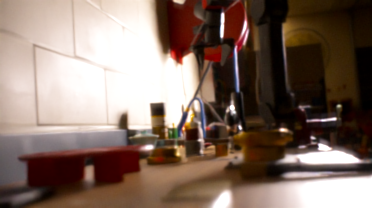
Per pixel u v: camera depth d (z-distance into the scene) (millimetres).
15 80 837
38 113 909
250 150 758
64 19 1071
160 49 2058
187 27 2276
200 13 1254
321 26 18900
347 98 18048
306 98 8188
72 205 459
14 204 455
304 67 8229
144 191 527
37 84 916
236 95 1647
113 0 1448
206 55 2263
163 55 2107
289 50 8318
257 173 574
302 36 19027
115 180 656
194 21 2268
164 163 951
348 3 17910
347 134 8804
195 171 730
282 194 430
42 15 964
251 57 8496
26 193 504
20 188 562
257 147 750
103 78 1295
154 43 1951
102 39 1315
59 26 1041
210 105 3246
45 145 891
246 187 497
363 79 18284
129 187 578
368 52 18294
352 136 8664
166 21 2246
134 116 1563
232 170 701
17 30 859
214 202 325
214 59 2461
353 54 18389
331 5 18026
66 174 699
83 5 1195
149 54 1849
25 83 871
